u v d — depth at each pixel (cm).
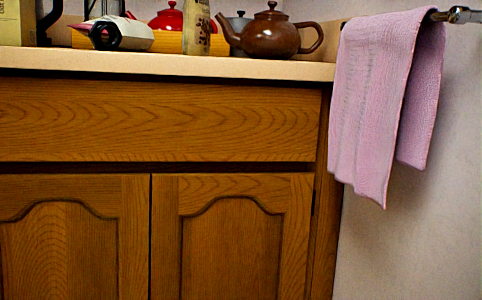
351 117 76.6
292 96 89.0
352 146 76.7
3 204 81.5
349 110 77.0
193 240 92.1
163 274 91.4
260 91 87.4
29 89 78.2
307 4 122.8
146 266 90.2
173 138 85.7
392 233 79.3
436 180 67.4
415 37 59.3
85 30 87.0
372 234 86.4
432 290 68.1
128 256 88.9
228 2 141.7
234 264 95.4
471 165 60.2
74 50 76.3
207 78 86.7
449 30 64.8
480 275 58.4
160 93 83.3
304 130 91.2
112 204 85.9
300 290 99.4
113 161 84.2
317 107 90.7
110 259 89.1
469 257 60.4
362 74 73.6
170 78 85.2
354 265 93.7
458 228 62.6
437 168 67.2
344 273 98.4
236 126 87.9
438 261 66.8
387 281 80.8
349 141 77.4
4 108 78.0
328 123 94.3
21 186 81.5
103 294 90.4
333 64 87.0
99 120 82.0
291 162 94.5
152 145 85.1
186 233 91.4
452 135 64.0
